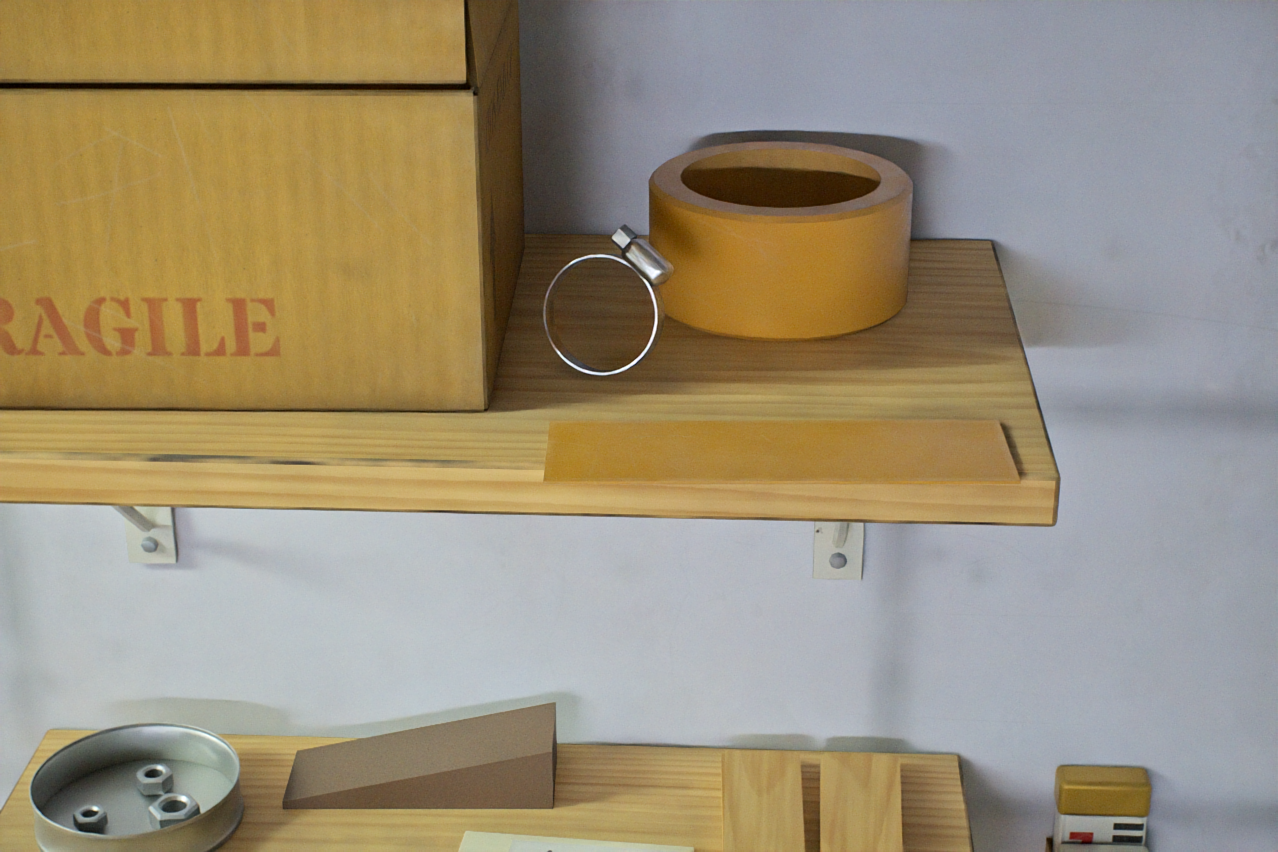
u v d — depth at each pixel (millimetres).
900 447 697
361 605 983
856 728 995
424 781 948
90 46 679
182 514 970
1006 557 955
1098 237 893
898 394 742
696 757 992
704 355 776
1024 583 960
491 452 698
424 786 949
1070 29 859
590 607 977
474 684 997
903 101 875
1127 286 901
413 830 939
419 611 983
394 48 677
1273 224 887
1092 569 955
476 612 981
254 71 681
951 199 890
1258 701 977
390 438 709
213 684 1005
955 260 870
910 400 737
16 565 985
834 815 931
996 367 764
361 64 679
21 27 678
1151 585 956
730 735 1000
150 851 904
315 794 952
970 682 981
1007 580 959
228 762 965
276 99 684
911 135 880
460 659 992
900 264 802
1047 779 1000
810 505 690
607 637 983
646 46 871
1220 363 912
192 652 998
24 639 1001
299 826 942
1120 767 992
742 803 940
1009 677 979
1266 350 909
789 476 677
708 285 787
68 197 699
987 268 861
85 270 709
